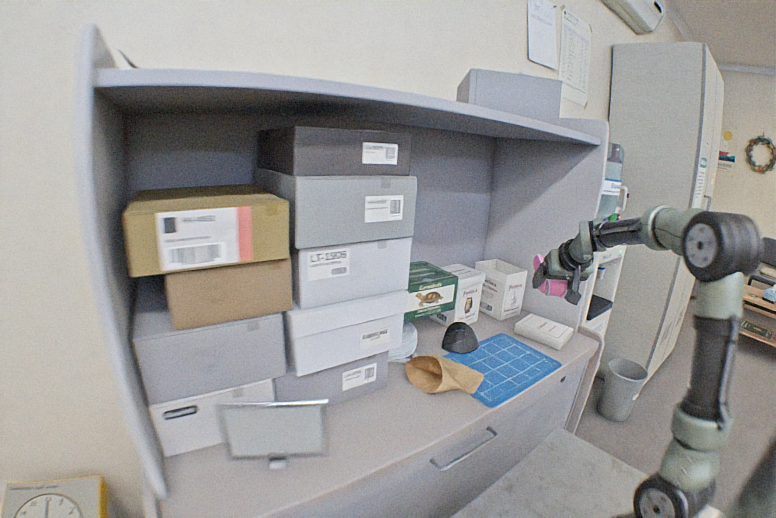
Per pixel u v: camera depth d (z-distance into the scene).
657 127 1.548
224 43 0.714
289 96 0.492
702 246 0.309
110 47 0.573
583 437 1.483
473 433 0.719
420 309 0.891
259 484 0.501
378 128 0.974
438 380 0.822
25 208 0.546
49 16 0.465
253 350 0.576
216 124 0.734
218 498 0.459
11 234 0.535
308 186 0.554
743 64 2.615
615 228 0.503
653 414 1.594
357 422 0.672
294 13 0.782
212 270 0.512
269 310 0.584
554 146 1.066
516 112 0.814
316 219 0.577
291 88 0.438
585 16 1.469
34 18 0.444
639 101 1.600
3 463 0.547
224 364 0.551
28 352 0.594
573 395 1.077
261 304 0.573
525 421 0.900
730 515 0.129
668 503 0.299
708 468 0.283
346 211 0.605
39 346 0.611
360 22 0.885
